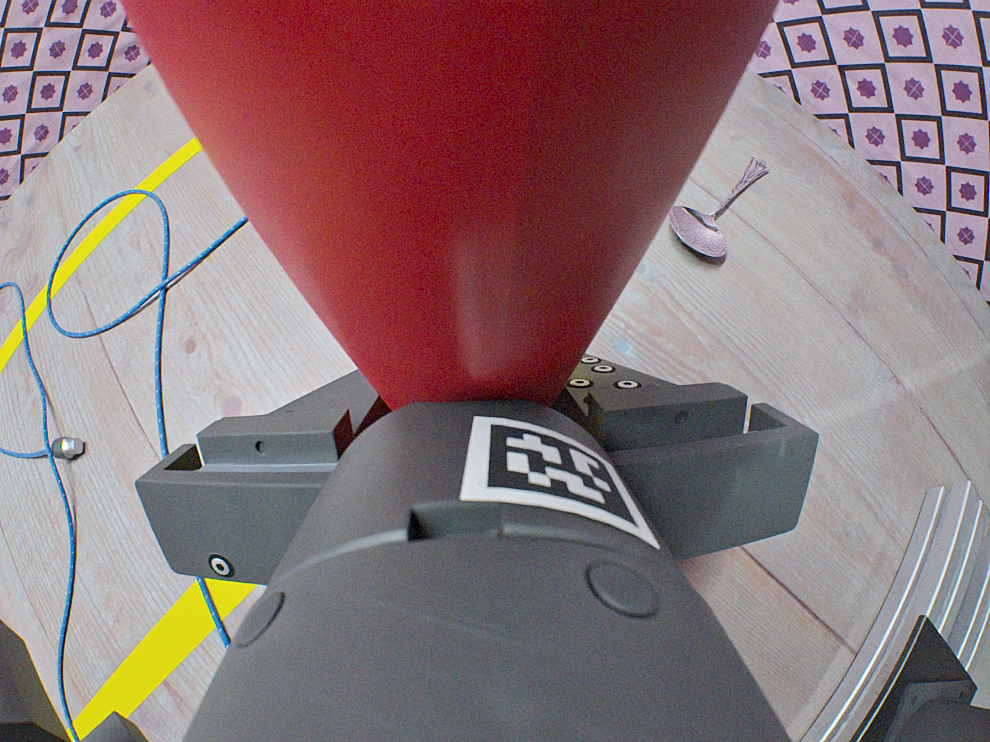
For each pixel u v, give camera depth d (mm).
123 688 134
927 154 229
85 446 179
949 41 137
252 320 209
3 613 129
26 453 169
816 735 131
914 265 251
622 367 136
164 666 144
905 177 266
